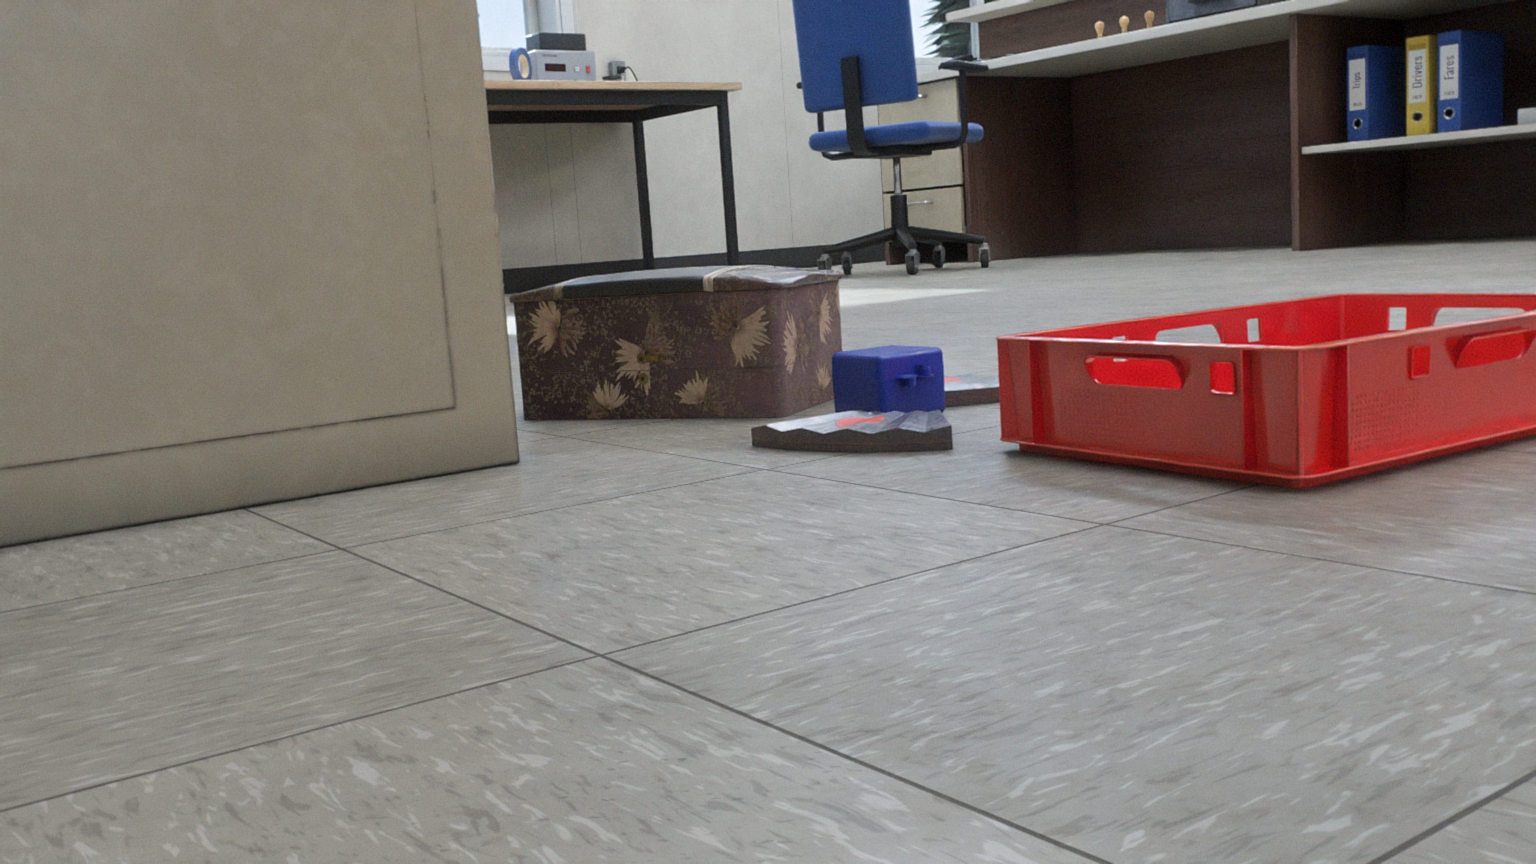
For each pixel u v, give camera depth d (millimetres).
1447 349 853
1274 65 5044
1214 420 837
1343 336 1174
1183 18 4611
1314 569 620
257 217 959
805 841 379
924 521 777
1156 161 5518
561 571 716
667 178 6013
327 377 996
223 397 955
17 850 409
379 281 1013
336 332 997
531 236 5660
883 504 832
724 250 6213
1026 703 475
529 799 421
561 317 1331
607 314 1310
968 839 373
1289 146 5041
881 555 703
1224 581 611
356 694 535
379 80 1001
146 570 788
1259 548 665
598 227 5836
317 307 988
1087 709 465
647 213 5851
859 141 4629
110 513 919
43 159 880
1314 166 4403
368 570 749
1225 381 1102
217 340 950
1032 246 5753
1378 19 4547
